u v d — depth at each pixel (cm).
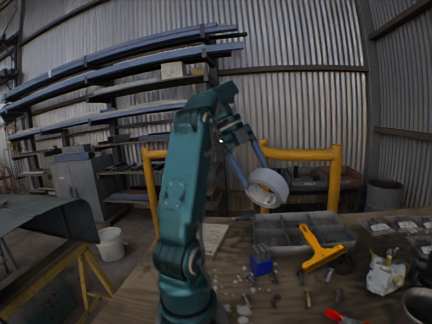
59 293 116.9
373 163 238.5
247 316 41.1
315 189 214.6
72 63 227.8
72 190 272.8
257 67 241.7
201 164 33.3
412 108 159.8
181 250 30.4
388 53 182.2
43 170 317.6
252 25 238.4
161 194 34.0
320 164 264.7
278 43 238.1
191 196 31.5
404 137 178.6
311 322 36.5
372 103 221.9
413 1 115.9
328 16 216.2
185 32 196.4
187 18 251.4
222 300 46.7
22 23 297.0
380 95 216.7
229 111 52.8
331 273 48.6
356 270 48.8
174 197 32.5
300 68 231.8
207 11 243.8
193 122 33.7
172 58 208.5
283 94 252.7
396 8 143.4
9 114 309.4
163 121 272.4
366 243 59.5
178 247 31.0
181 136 34.8
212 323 34.5
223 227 83.1
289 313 40.1
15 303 57.9
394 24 147.5
